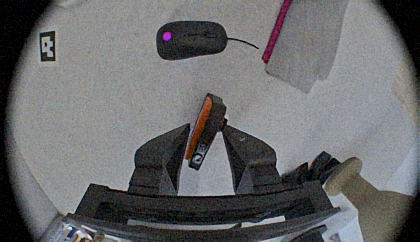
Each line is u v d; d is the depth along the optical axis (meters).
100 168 0.219
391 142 0.239
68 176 0.232
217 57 0.151
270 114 0.187
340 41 0.135
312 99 0.178
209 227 0.287
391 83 0.160
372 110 0.188
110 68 0.145
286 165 0.231
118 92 0.161
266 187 0.065
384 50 0.131
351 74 0.158
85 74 0.142
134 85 0.159
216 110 0.109
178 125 0.188
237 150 0.095
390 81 0.158
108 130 0.185
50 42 0.108
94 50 0.130
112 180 0.233
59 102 0.154
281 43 0.128
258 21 0.131
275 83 0.167
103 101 0.164
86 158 0.208
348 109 0.186
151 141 0.085
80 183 0.241
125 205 0.053
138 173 0.067
